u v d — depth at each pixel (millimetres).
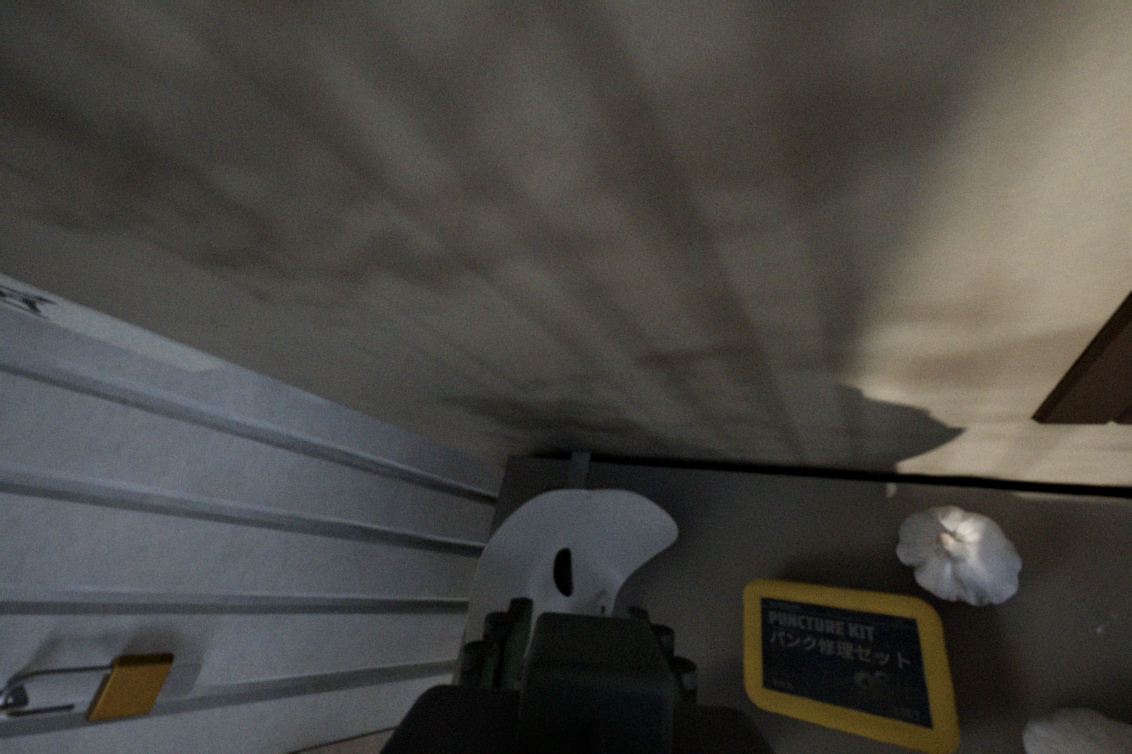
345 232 178
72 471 327
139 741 351
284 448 448
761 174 117
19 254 265
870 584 306
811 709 272
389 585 537
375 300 231
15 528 304
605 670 90
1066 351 161
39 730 311
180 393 380
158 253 228
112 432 345
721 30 88
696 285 167
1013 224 116
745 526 362
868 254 136
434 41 101
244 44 110
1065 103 88
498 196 143
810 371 212
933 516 274
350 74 112
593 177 128
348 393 437
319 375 394
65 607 326
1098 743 207
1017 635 261
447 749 93
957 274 136
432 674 588
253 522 428
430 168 137
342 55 108
